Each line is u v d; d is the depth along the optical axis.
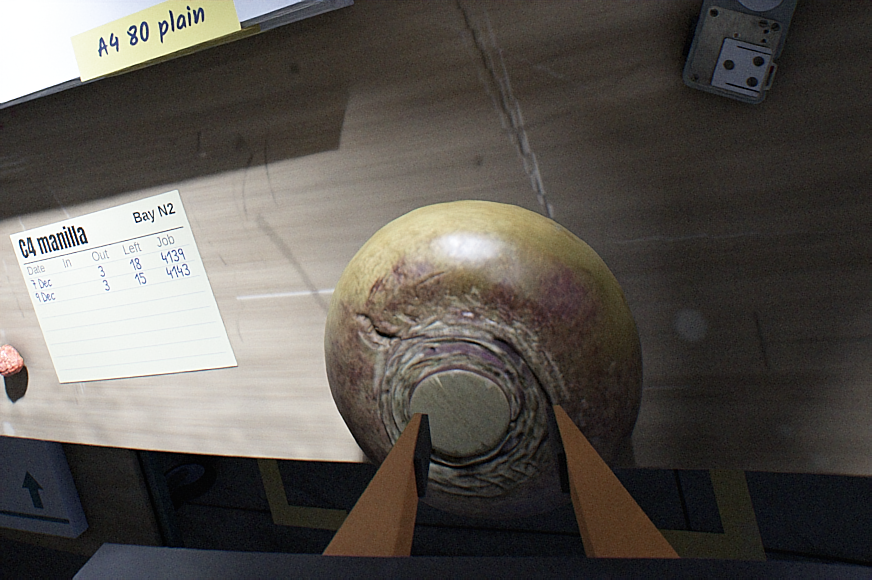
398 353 0.270
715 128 0.292
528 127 0.332
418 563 0.108
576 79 0.319
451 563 0.107
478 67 0.341
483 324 0.259
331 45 0.378
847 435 0.276
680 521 1.062
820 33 0.270
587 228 0.322
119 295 0.466
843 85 0.267
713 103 0.292
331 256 0.389
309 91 0.387
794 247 0.280
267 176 0.404
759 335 0.289
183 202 0.434
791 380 0.284
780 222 0.282
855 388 0.273
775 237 0.283
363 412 0.276
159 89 0.435
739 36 0.273
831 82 0.269
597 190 0.319
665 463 0.311
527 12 0.328
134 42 0.381
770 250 0.285
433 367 0.259
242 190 0.413
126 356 0.468
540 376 0.250
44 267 0.498
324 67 0.381
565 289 0.257
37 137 0.489
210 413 0.439
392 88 0.364
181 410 0.451
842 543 0.959
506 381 0.252
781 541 0.995
